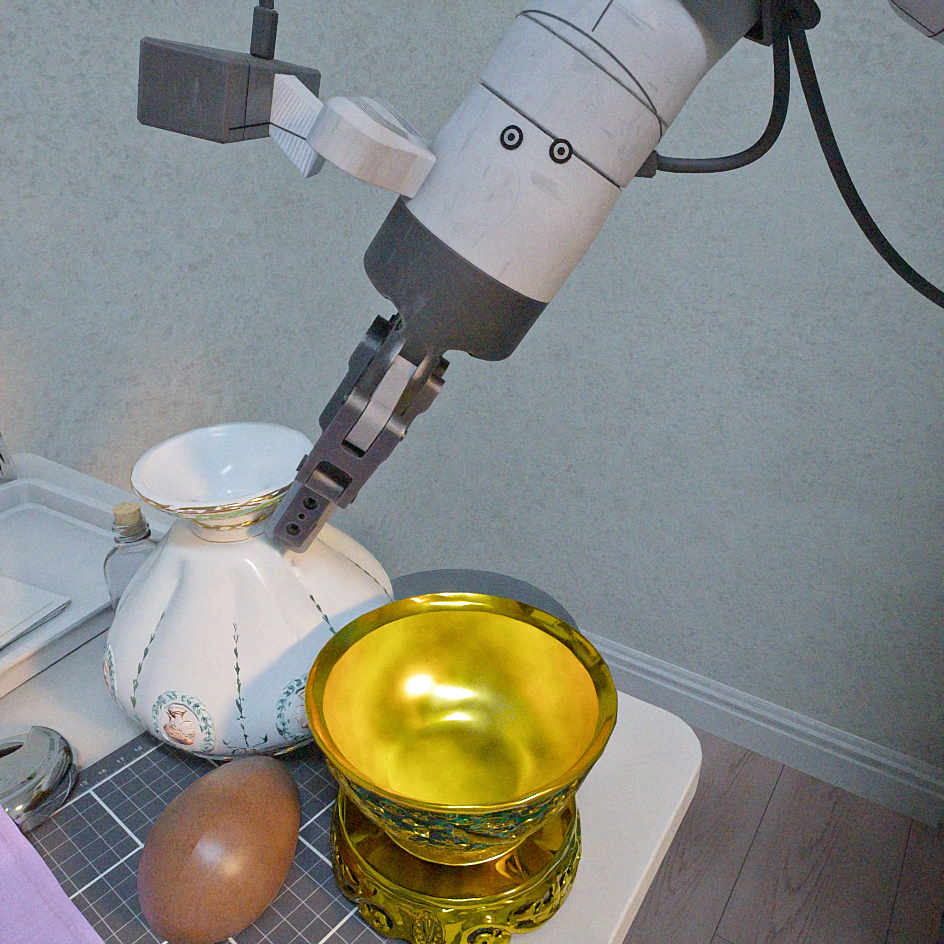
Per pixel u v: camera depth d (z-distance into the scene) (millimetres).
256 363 1024
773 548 1231
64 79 742
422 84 1156
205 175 893
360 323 1172
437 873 322
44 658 483
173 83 254
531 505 1471
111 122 789
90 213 795
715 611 1334
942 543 1087
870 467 1102
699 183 1085
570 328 1283
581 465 1374
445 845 295
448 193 293
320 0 966
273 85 296
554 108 276
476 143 287
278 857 325
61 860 367
